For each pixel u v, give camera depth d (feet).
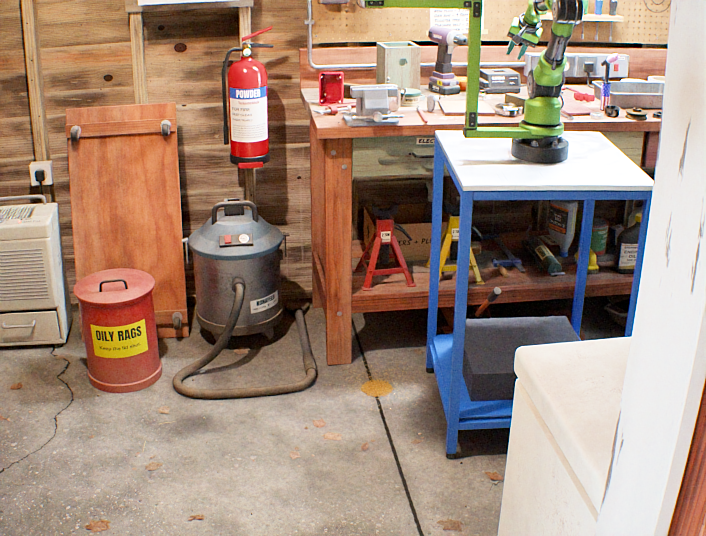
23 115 10.833
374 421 9.413
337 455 8.841
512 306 11.953
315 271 11.288
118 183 10.689
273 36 10.935
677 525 2.604
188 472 8.532
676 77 2.305
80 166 10.589
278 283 10.783
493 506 8.077
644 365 2.615
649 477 2.591
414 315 11.706
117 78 10.844
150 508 7.995
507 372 8.740
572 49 11.188
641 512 2.648
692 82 2.221
